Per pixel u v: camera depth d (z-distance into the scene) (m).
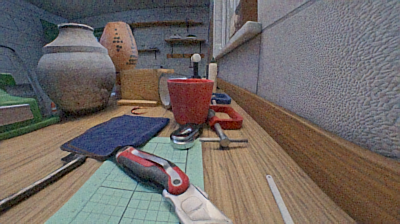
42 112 2.269
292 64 0.207
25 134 0.223
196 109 0.286
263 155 0.193
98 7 2.306
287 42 0.217
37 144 0.191
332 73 0.130
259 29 0.316
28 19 2.060
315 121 0.157
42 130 0.241
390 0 0.092
